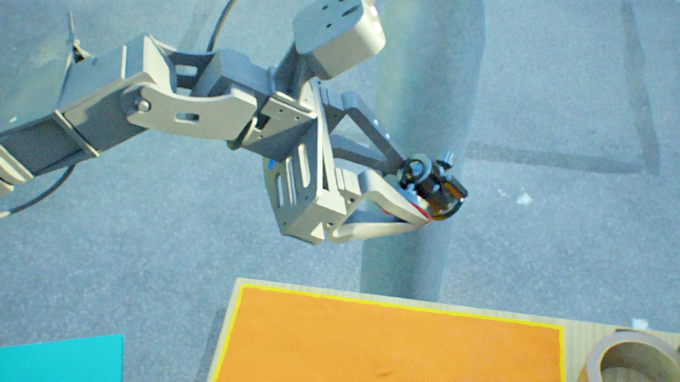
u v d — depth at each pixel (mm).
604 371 839
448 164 624
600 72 2591
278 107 518
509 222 2161
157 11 2758
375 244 1412
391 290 1471
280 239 2105
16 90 531
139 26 2699
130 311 1946
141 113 491
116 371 998
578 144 2367
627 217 2182
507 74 2574
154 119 495
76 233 2103
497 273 2047
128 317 1935
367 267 1482
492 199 2215
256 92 510
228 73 500
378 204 536
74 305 1954
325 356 843
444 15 1053
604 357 814
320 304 886
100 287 1991
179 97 489
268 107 517
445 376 830
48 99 502
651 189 2253
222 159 2294
